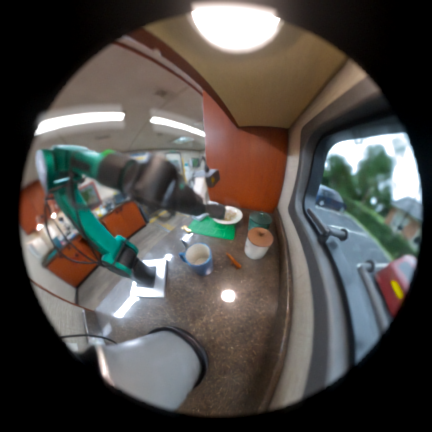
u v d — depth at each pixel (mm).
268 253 302
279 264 251
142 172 71
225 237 396
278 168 401
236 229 443
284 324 66
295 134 200
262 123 268
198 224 487
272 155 378
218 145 467
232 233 416
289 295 120
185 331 87
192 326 105
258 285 203
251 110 181
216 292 197
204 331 96
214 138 447
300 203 245
